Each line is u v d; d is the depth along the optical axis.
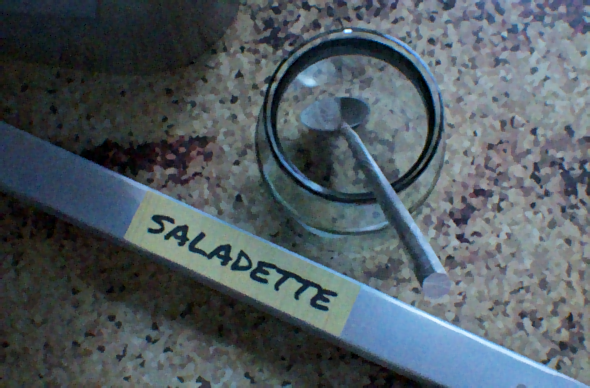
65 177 0.463
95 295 0.473
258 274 0.455
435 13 0.495
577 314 0.470
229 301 0.472
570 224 0.477
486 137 0.484
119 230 0.459
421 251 0.336
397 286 0.473
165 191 0.481
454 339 0.450
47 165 0.464
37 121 0.487
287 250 0.458
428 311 0.471
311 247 0.476
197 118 0.487
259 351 0.468
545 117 0.486
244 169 0.482
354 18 0.495
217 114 0.487
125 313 0.471
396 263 0.474
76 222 0.466
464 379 0.447
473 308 0.471
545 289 0.472
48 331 0.470
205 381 0.466
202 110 0.487
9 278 0.474
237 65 0.491
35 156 0.465
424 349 0.449
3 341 0.469
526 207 0.479
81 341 0.469
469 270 0.474
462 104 0.487
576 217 0.478
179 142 0.485
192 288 0.473
